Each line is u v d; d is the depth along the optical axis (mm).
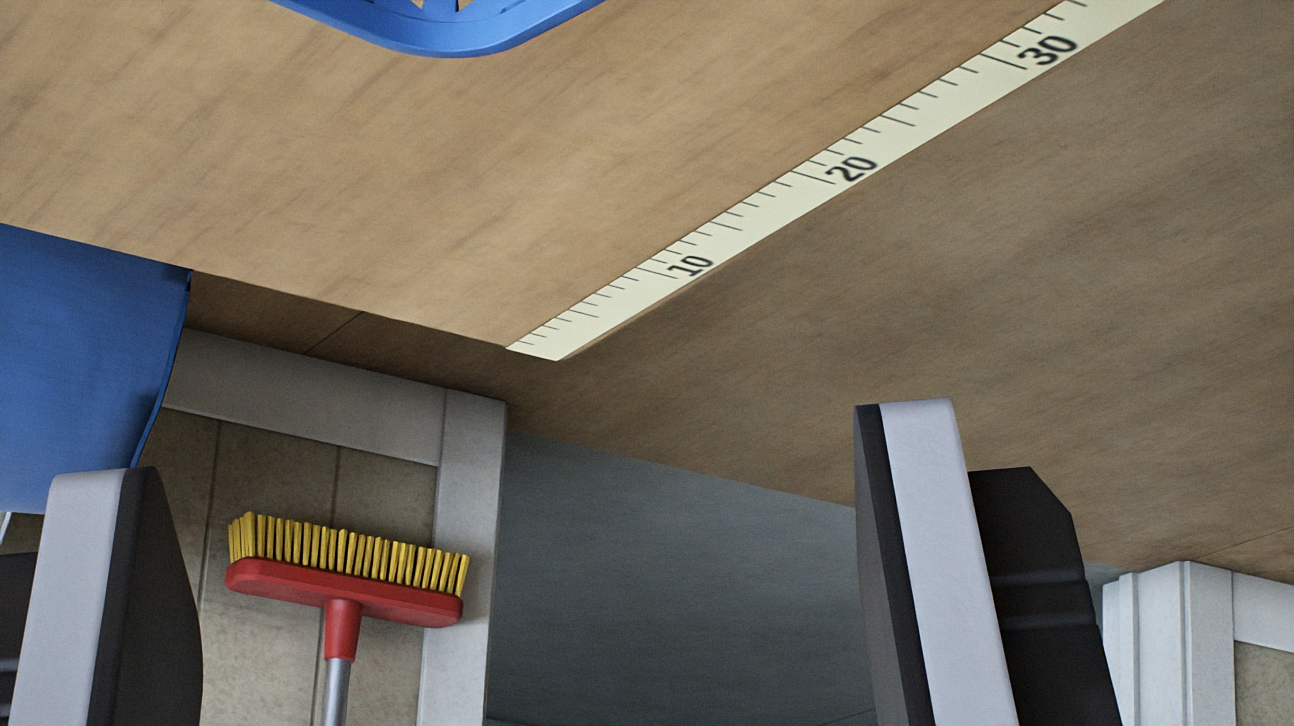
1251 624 3399
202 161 860
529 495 3251
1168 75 2113
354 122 826
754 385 2840
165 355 1963
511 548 3474
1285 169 2266
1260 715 3370
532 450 3085
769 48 765
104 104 823
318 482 2794
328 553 2697
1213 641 3351
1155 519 3217
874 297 2587
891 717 176
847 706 4226
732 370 2800
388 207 887
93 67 799
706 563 3494
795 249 2484
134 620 175
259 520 2656
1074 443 2967
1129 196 2334
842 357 2747
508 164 850
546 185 864
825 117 806
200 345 2764
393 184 869
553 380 2857
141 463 2700
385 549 2718
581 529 3376
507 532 3405
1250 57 2077
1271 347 2660
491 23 524
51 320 1911
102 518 180
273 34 773
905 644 166
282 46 780
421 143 838
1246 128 2195
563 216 887
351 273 945
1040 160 2274
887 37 755
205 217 903
